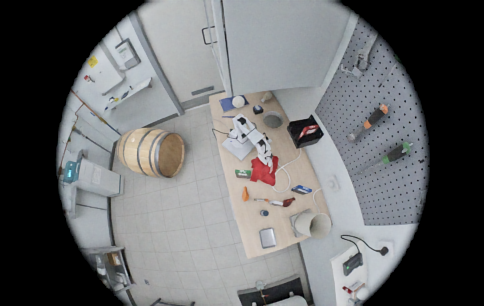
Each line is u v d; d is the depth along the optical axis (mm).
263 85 426
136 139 1178
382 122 230
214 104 983
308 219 483
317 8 149
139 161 1167
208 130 1945
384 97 193
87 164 915
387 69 141
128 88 1198
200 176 1674
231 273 1192
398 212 190
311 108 608
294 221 615
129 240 1292
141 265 1149
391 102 176
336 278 305
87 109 981
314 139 601
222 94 1027
